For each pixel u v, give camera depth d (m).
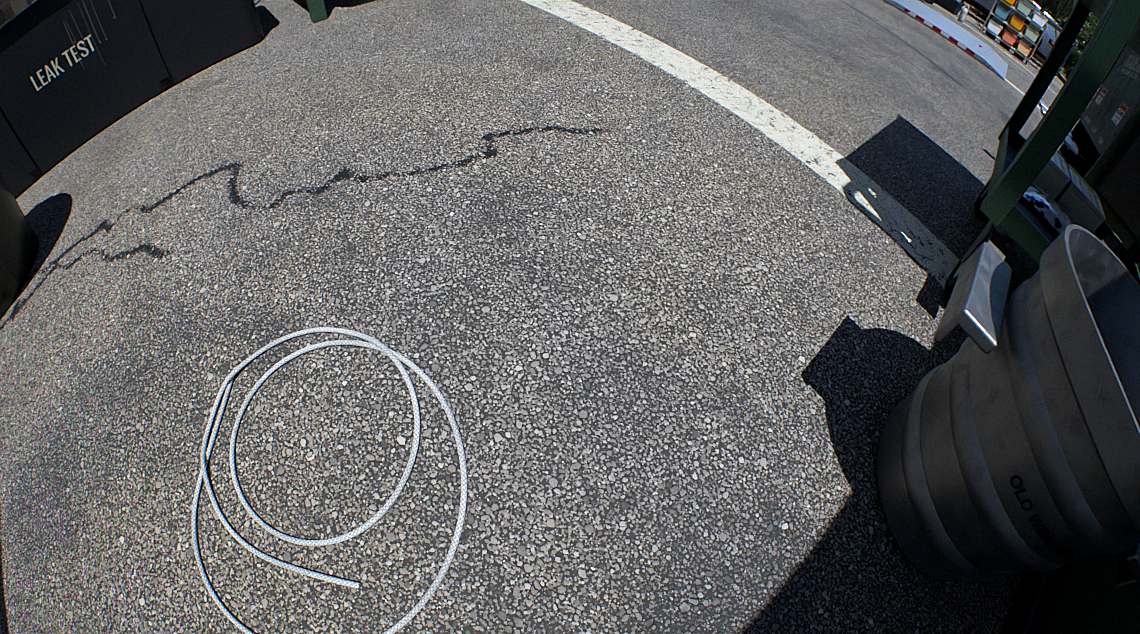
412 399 0.331
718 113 0.603
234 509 0.273
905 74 0.918
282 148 0.516
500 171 0.490
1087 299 0.187
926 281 0.447
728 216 0.472
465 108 0.567
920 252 0.476
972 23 3.216
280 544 0.265
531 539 0.286
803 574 0.271
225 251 0.412
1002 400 0.179
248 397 0.321
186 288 0.383
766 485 0.311
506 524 0.291
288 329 0.364
